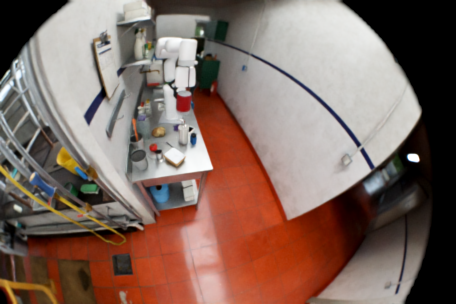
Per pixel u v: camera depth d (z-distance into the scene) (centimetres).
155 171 85.2
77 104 25.1
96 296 96.1
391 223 95.8
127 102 79.8
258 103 176.5
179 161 86.1
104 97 43.1
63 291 81.3
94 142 40.1
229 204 175.1
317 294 116.8
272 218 172.9
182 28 292.1
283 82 118.5
